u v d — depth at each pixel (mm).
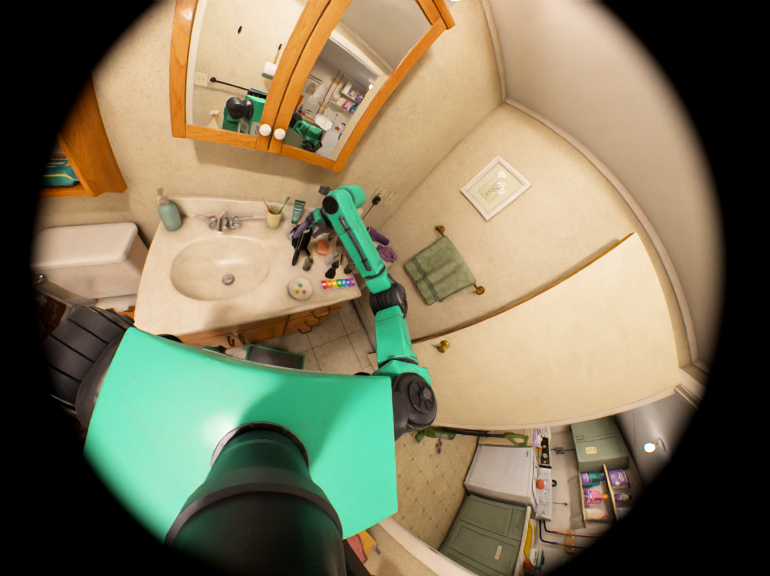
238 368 72
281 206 641
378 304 366
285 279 561
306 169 561
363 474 67
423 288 957
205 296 395
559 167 374
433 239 959
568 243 411
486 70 301
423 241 1015
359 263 349
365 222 1131
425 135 617
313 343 1168
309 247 726
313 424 79
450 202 842
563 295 379
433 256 891
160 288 222
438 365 849
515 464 695
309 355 1089
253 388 71
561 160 357
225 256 510
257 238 560
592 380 238
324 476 55
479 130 612
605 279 246
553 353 396
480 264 756
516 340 528
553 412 338
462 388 732
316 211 365
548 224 473
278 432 62
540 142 404
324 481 52
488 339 629
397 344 255
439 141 675
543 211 481
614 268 216
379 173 764
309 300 583
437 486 741
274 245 602
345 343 1349
